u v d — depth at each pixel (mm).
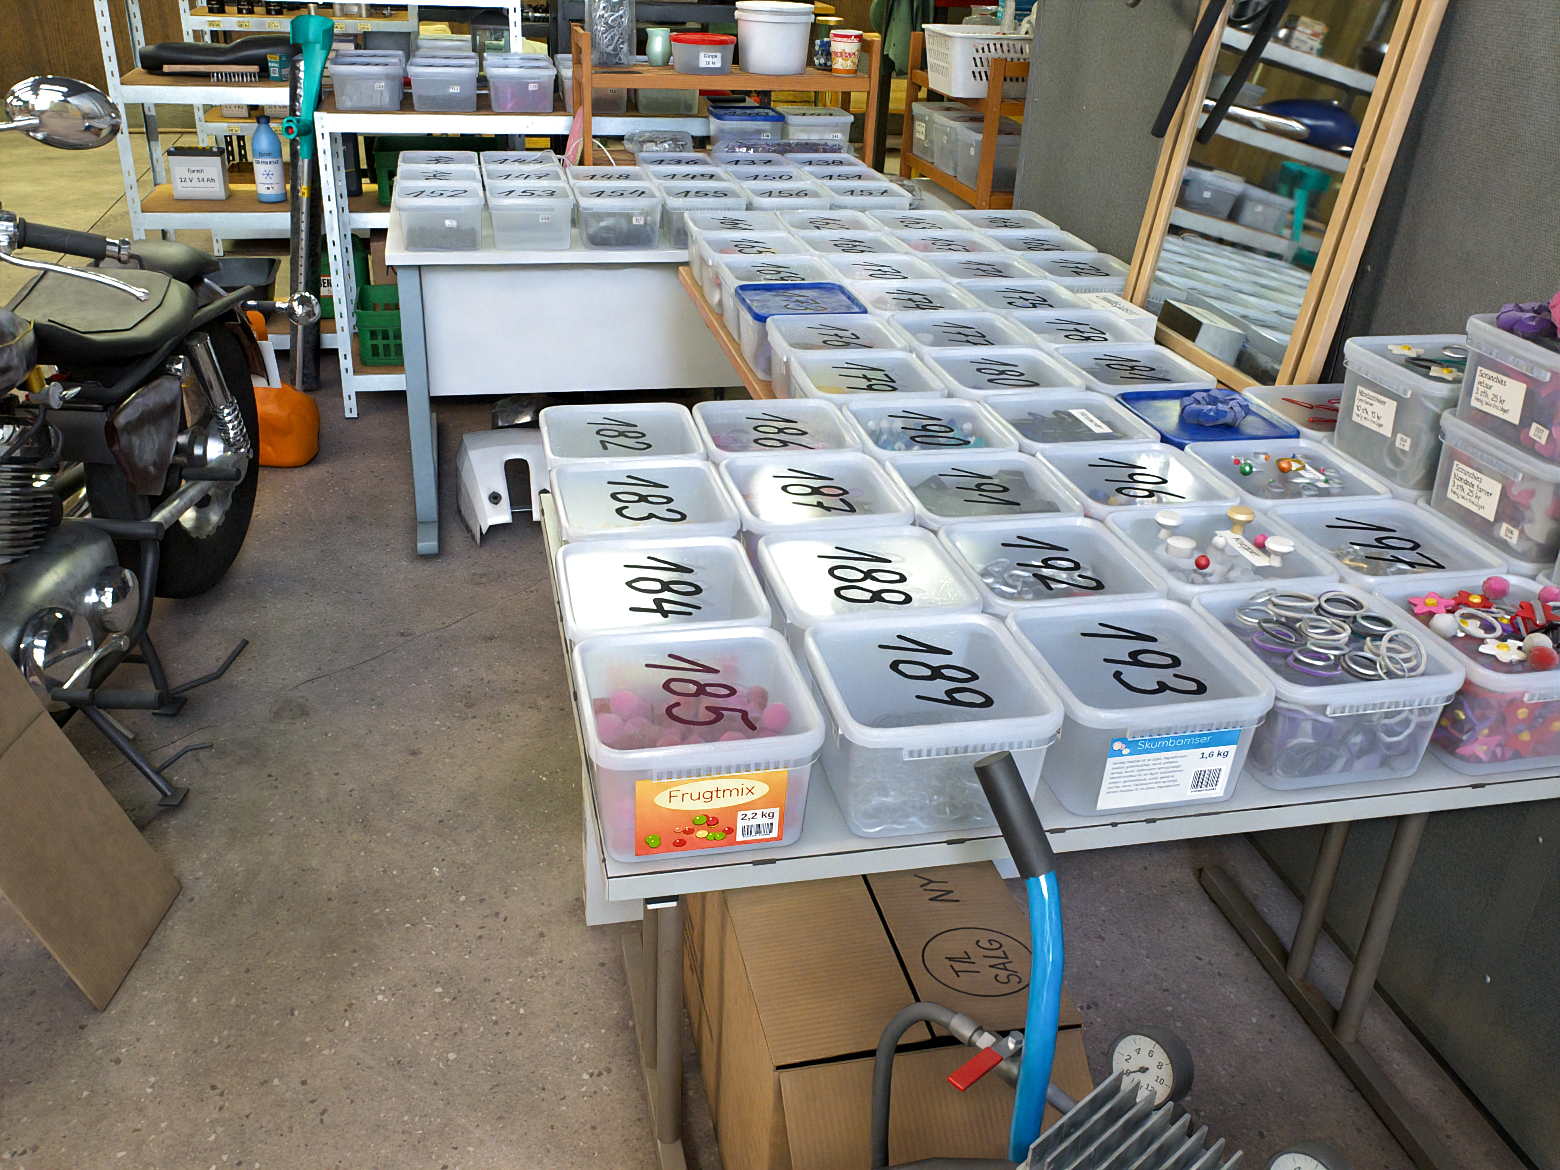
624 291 3222
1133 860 2338
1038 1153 777
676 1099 1691
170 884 2146
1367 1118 1854
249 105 5637
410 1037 1912
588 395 3934
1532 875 1745
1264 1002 2045
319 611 3007
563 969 2045
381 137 4519
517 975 2029
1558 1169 1733
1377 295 1972
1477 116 1759
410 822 2348
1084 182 2861
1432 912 1936
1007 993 1461
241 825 2321
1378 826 2043
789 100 8752
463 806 2395
